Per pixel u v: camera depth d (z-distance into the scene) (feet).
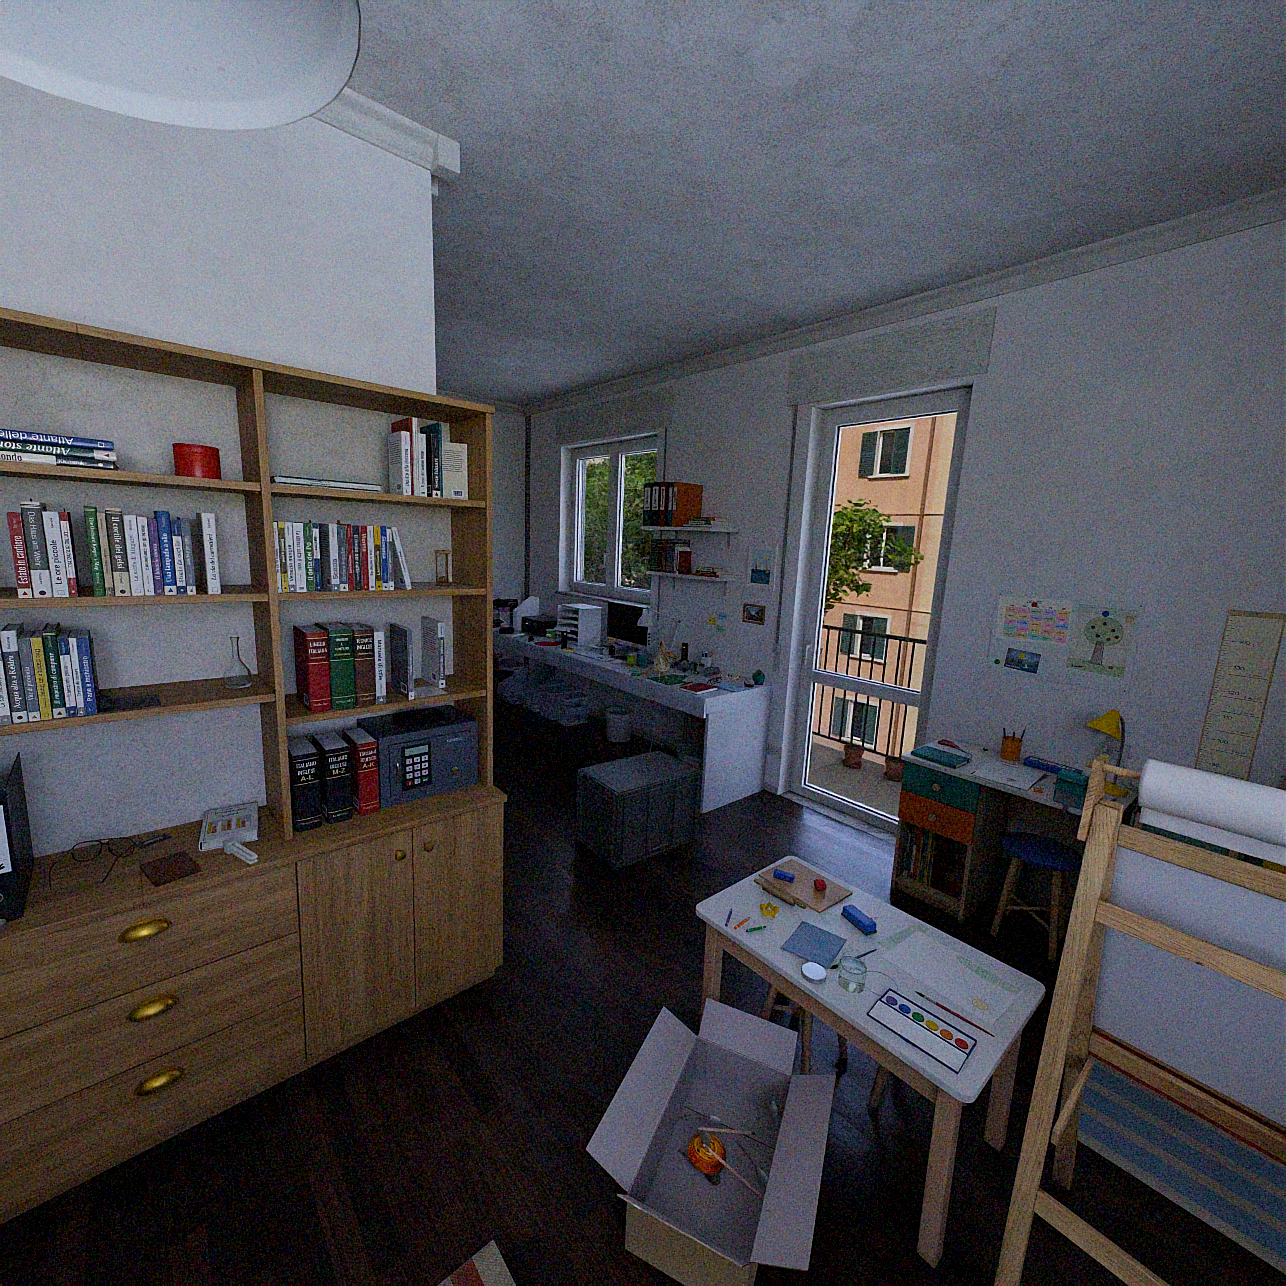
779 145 6.457
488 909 7.162
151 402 5.442
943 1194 4.633
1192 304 7.727
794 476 12.361
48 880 5.099
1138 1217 5.208
